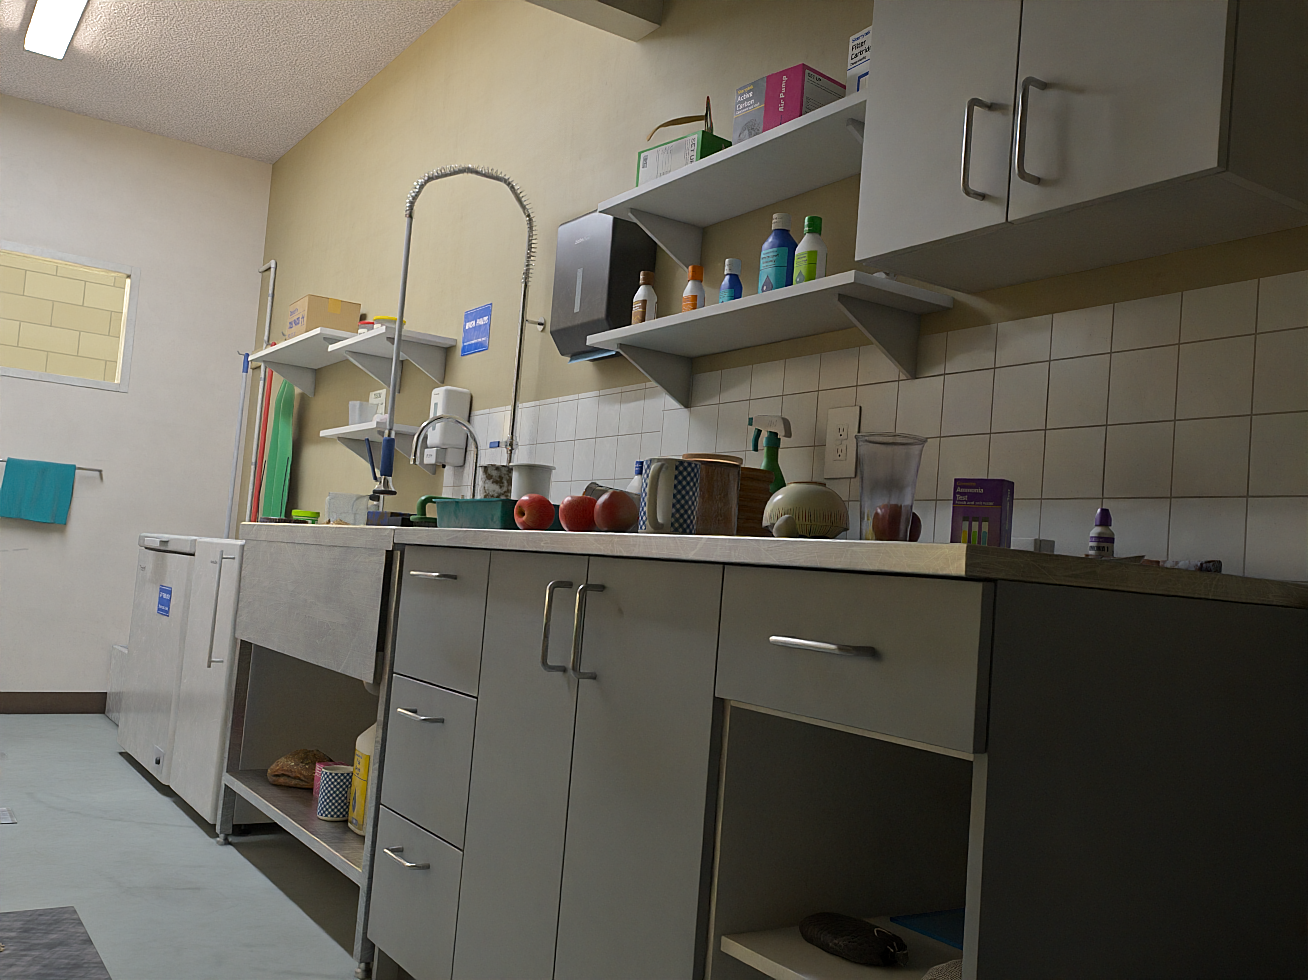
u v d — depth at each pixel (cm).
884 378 215.0
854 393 221.3
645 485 175.1
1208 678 134.5
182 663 390.3
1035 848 118.1
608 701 169.1
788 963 138.9
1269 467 154.4
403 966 218.5
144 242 567.9
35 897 275.4
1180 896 130.9
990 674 115.3
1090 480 176.4
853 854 159.9
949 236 170.2
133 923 261.7
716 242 265.0
